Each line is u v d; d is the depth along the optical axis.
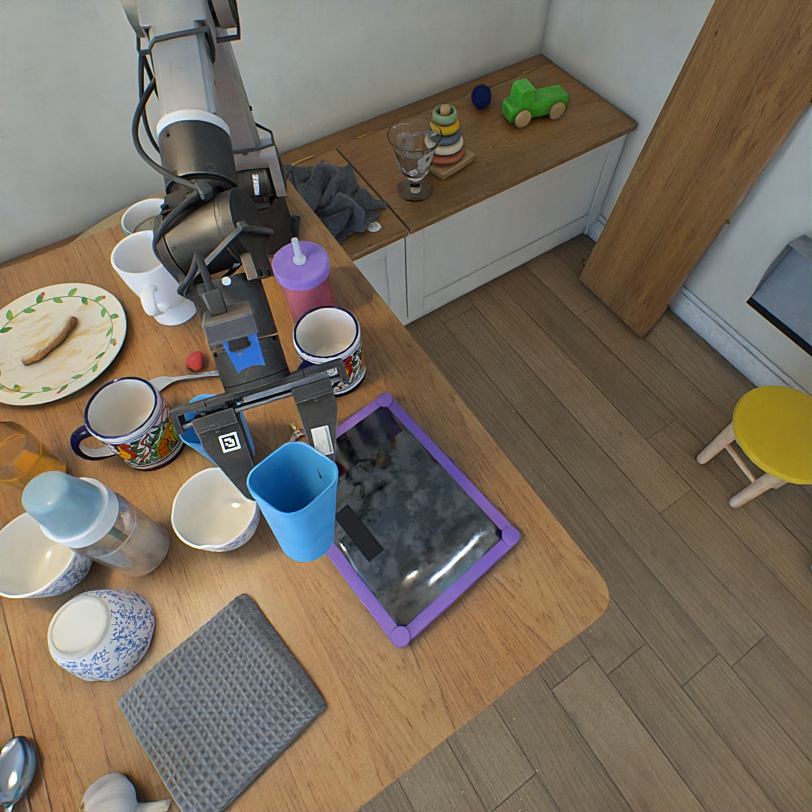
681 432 1.556
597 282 1.777
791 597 1.329
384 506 0.642
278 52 1.280
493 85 1.647
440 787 1.135
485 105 1.559
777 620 1.302
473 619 0.594
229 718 0.531
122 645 0.542
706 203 1.370
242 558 0.626
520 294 1.812
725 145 1.277
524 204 1.581
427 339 1.717
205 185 0.408
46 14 0.997
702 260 1.598
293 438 0.696
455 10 1.459
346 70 1.410
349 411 0.724
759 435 1.270
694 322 1.722
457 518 0.635
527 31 1.647
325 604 0.601
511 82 1.653
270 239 0.835
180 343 0.779
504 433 1.552
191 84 0.446
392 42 1.425
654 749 1.170
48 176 1.196
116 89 1.148
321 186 1.327
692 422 1.572
